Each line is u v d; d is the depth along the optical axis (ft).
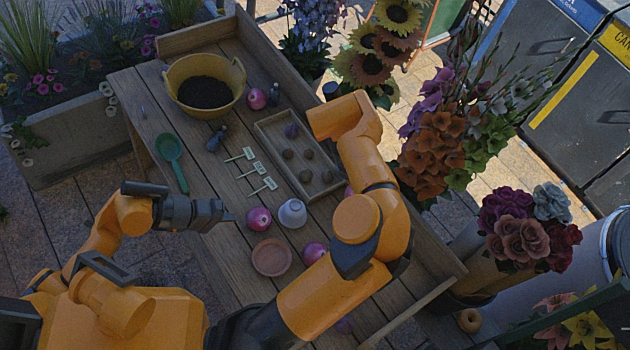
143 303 1.922
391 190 2.160
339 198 4.504
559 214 3.561
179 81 4.880
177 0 6.284
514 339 3.497
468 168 3.875
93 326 2.158
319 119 2.604
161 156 4.377
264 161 4.616
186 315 2.274
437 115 3.516
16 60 5.427
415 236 4.123
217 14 6.695
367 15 9.870
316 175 4.593
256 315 2.266
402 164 4.190
